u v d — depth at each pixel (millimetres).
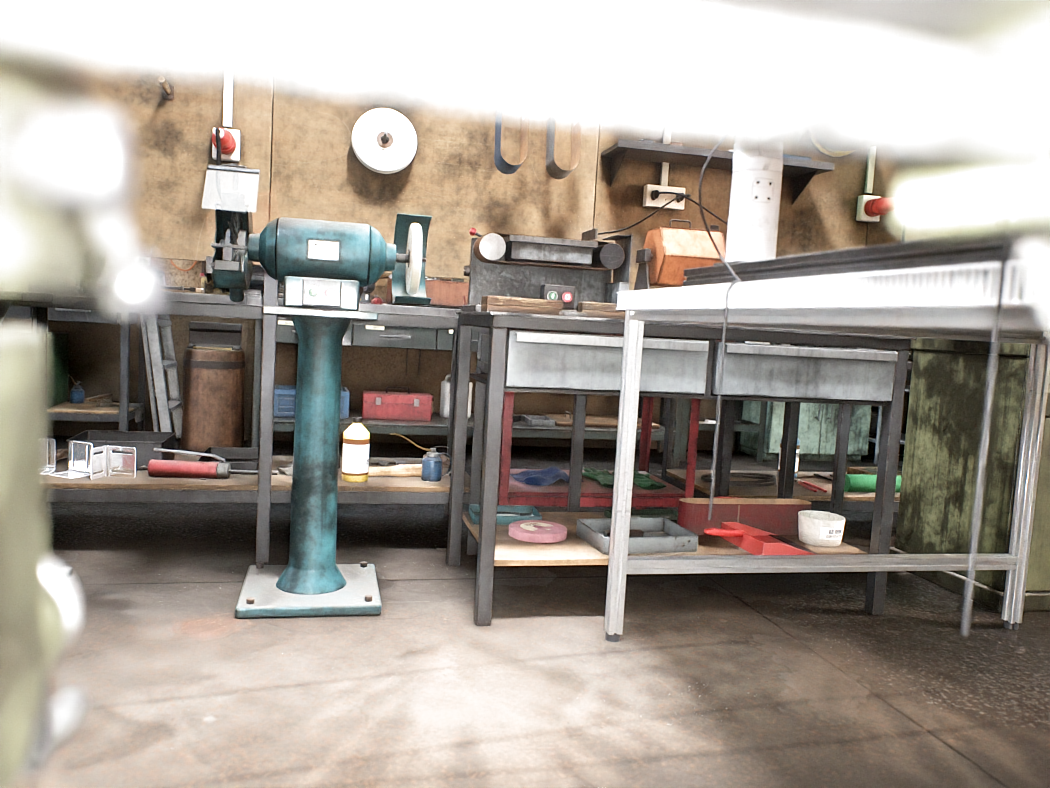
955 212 245
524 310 2232
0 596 316
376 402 4722
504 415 2890
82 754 1465
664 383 2236
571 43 173
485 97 179
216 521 3104
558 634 2163
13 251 211
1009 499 2543
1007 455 2557
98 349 4839
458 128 2633
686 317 1727
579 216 2749
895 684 1967
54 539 2755
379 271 2275
